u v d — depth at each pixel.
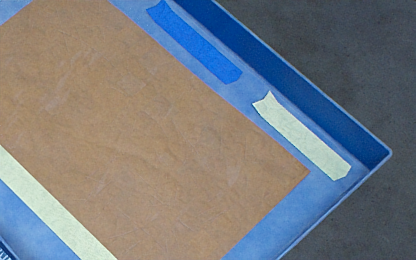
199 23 0.599
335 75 1.644
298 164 0.548
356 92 1.627
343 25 1.695
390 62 1.654
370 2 1.717
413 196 1.530
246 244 0.528
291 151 0.555
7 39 0.597
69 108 0.572
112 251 0.527
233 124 0.562
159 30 0.599
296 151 0.555
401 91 1.625
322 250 1.489
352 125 0.524
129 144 0.559
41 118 0.569
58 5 0.609
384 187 1.539
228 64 0.584
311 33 1.688
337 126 0.541
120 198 0.542
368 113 1.606
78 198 0.543
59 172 0.551
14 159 0.556
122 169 0.551
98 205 0.541
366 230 1.504
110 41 0.593
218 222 0.533
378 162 0.529
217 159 0.552
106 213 0.538
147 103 0.572
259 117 0.567
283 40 1.682
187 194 0.542
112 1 0.611
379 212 1.518
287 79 0.551
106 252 0.527
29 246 0.531
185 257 0.524
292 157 0.550
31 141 0.562
